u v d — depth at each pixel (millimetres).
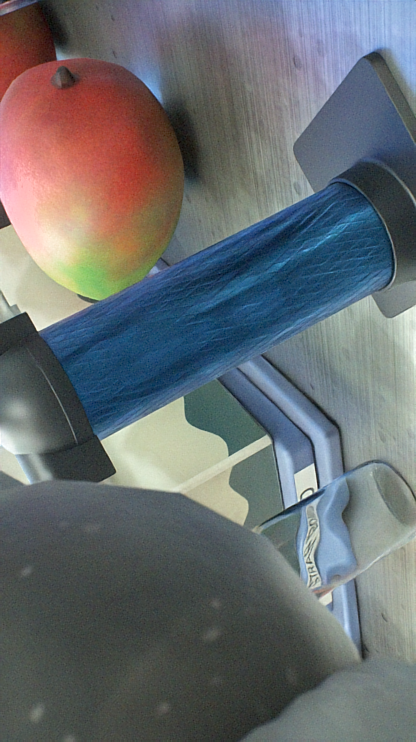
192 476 469
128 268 462
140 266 467
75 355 288
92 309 300
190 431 490
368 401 430
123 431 497
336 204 318
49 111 425
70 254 446
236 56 389
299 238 311
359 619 586
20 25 525
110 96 428
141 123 430
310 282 310
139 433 495
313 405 484
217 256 308
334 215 315
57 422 285
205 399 504
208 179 471
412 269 327
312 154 362
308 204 321
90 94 429
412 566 476
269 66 370
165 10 426
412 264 325
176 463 477
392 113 307
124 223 433
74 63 445
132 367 291
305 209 318
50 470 291
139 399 296
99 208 426
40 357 287
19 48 525
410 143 306
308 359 467
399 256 320
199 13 400
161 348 294
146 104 438
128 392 293
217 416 495
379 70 305
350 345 420
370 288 325
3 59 522
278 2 344
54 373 285
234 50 388
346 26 316
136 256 453
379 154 324
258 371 507
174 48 436
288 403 490
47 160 423
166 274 306
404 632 529
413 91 301
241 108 406
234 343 304
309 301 312
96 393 288
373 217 317
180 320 296
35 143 424
